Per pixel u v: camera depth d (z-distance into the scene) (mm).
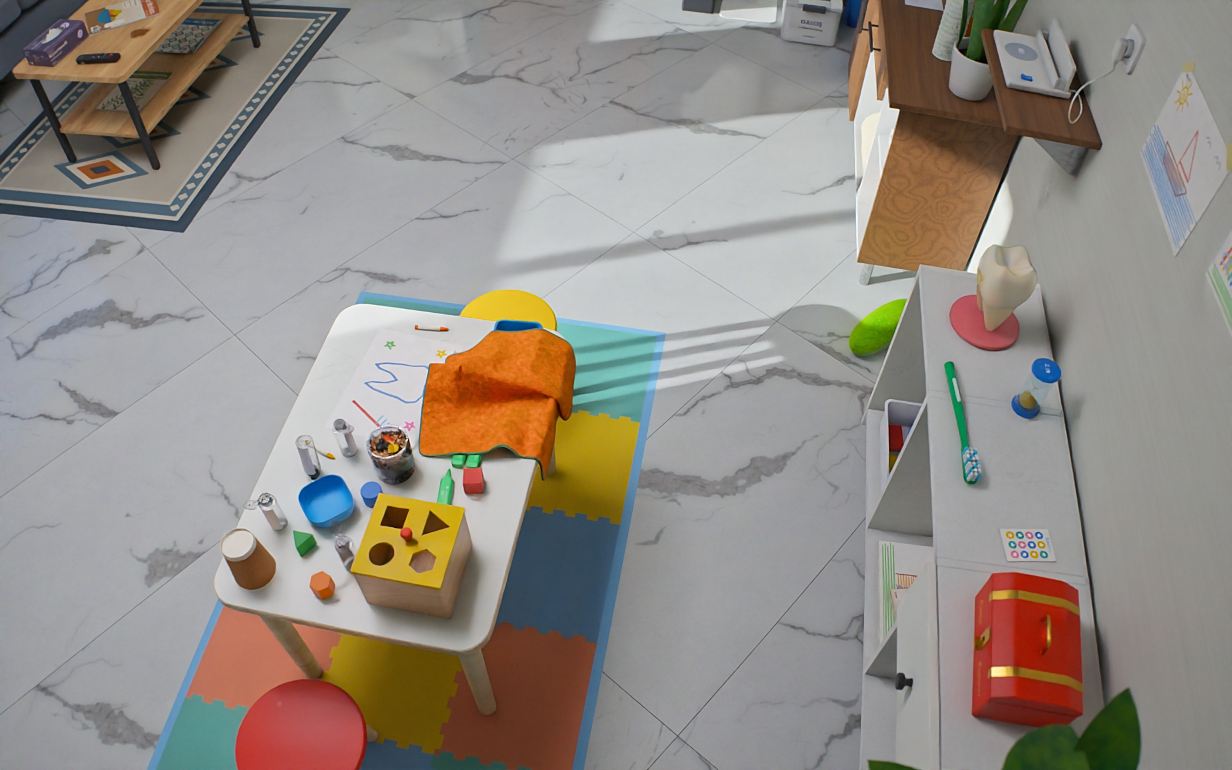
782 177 3241
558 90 3544
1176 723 1206
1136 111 1628
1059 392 1879
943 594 1540
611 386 2594
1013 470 1711
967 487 1683
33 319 2690
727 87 3604
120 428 2438
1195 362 1321
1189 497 1285
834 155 3343
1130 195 1627
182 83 3258
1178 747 1187
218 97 3471
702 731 1989
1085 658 1467
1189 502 1283
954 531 1621
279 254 2901
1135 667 1361
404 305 2764
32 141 3285
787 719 2011
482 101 3480
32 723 1898
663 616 2164
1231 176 1262
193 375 2570
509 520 1735
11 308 2718
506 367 1899
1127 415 1539
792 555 2280
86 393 2512
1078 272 1852
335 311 2748
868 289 2894
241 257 2889
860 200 2953
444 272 2869
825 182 3235
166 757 1874
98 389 2523
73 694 1951
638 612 2168
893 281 2924
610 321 2760
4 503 2262
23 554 2171
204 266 2858
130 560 2182
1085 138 1787
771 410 2569
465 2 3996
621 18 3935
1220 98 1310
